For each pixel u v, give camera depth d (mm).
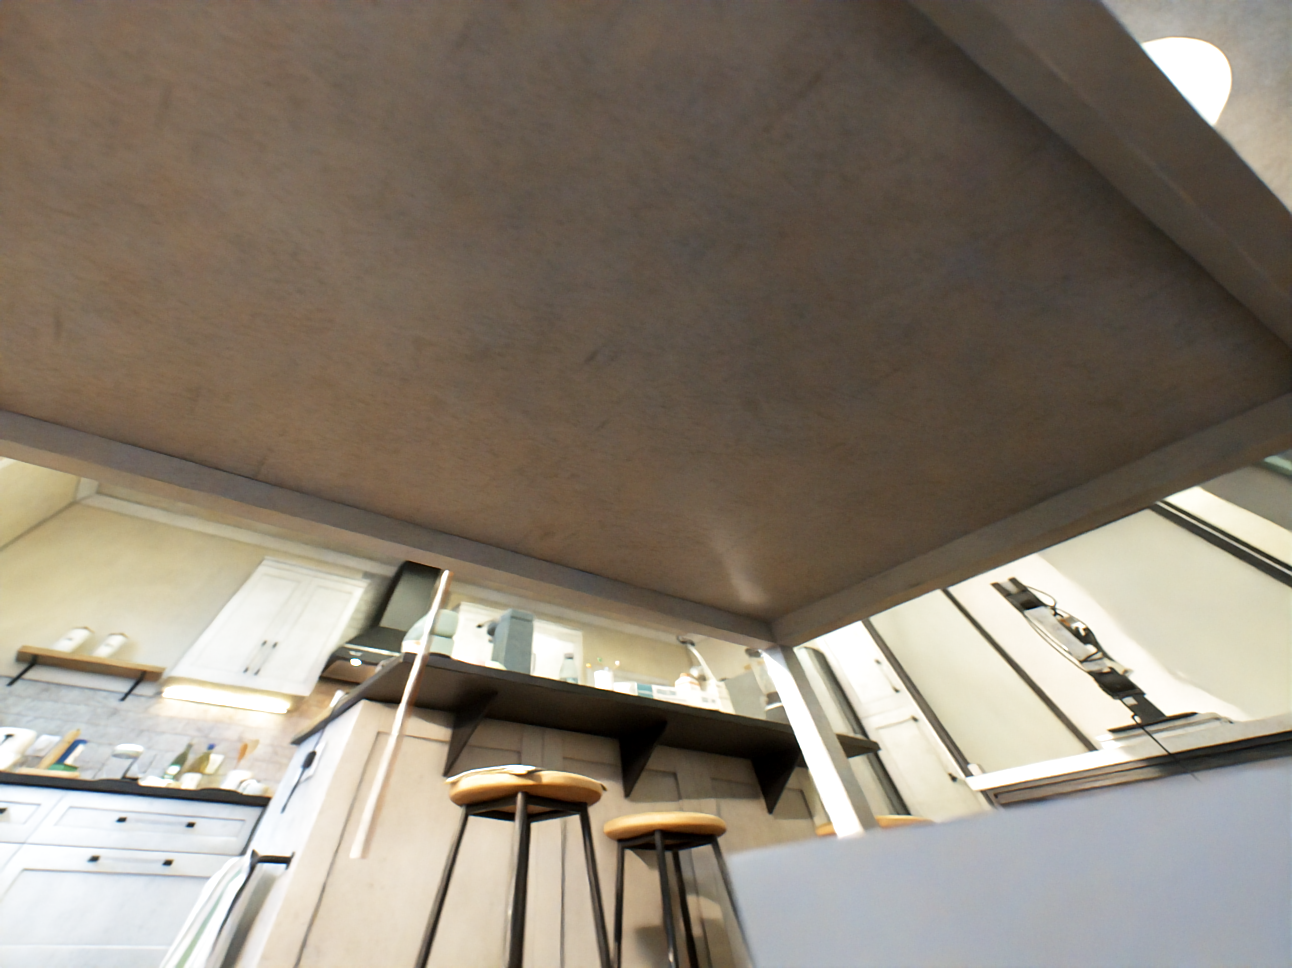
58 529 2912
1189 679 1643
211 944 885
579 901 1088
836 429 594
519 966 796
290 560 3436
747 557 775
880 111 376
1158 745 1055
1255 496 2305
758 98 369
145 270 453
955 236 440
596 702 1273
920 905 187
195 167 396
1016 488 671
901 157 397
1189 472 587
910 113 377
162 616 2773
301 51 348
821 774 696
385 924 922
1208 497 2047
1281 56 1710
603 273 460
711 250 446
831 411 575
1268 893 136
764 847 1390
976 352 523
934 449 619
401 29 340
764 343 512
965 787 2128
